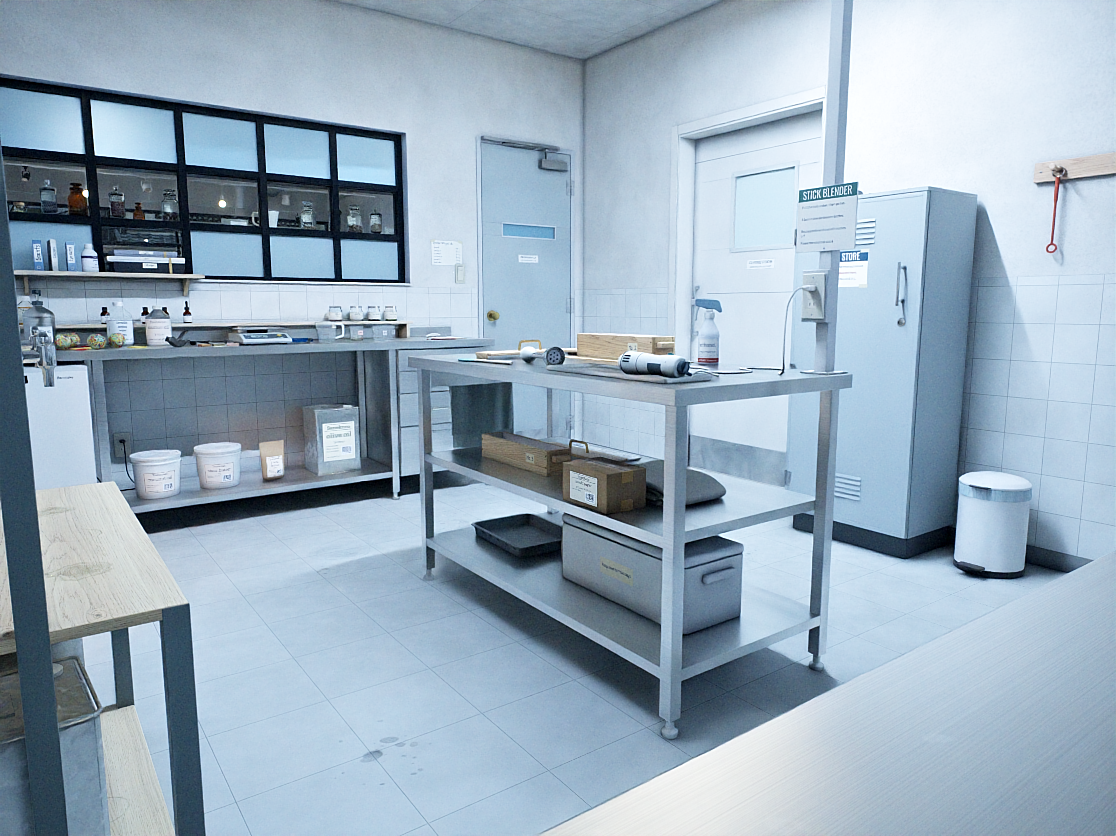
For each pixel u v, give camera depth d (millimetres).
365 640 2375
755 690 2065
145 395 3796
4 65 3331
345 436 4021
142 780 1514
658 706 1982
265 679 2127
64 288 3549
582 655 2272
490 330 4925
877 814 272
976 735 322
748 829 264
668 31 4470
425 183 4552
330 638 2389
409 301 4574
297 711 1959
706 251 4543
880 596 2735
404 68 4396
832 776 294
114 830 1370
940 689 361
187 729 1052
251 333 3712
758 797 282
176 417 3891
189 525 3625
